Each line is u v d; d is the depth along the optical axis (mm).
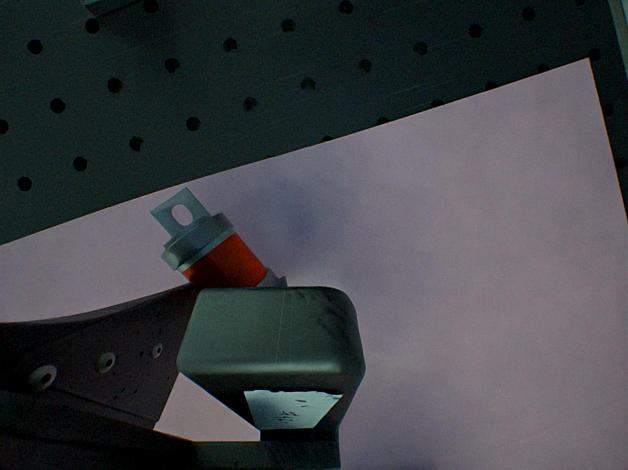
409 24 185
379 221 194
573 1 188
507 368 207
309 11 182
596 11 189
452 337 203
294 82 185
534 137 194
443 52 187
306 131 188
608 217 201
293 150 188
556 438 213
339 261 195
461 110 190
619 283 205
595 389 211
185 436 201
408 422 206
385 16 184
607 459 217
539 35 189
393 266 197
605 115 201
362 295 197
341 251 194
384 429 206
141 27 178
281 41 182
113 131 182
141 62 180
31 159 182
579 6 188
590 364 210
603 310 207
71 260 187
